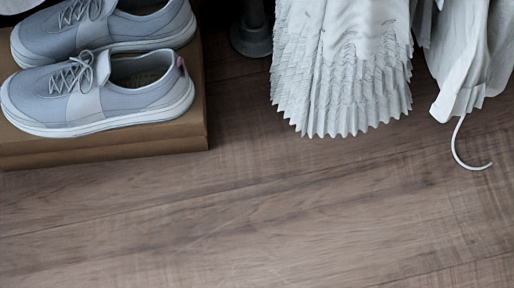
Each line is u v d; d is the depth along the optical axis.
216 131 1.081
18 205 1.041
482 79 0.867
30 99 0.918
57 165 1.062
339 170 1.044
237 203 1.029
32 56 0.966
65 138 0.958
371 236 0.998
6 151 0.989
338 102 0.900
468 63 0.796
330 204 1.022
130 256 1.000
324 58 0.823
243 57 1.136
